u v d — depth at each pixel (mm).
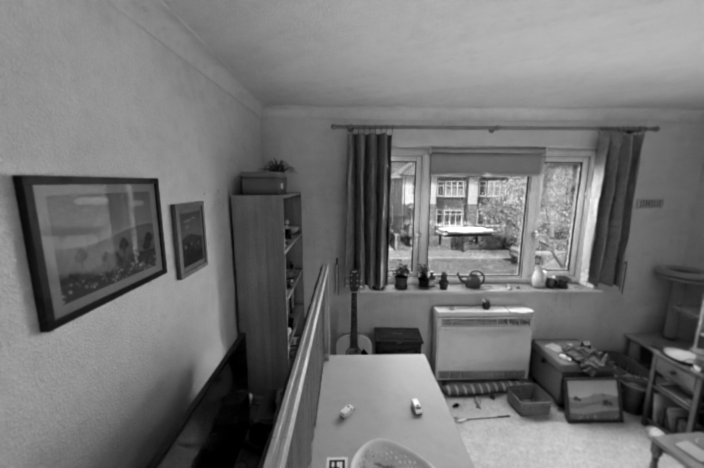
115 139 902
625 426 2253
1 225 603
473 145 2516
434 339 2692
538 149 2547
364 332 2772
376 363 1738
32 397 662
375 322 2759
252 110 2197
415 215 2761
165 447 842
